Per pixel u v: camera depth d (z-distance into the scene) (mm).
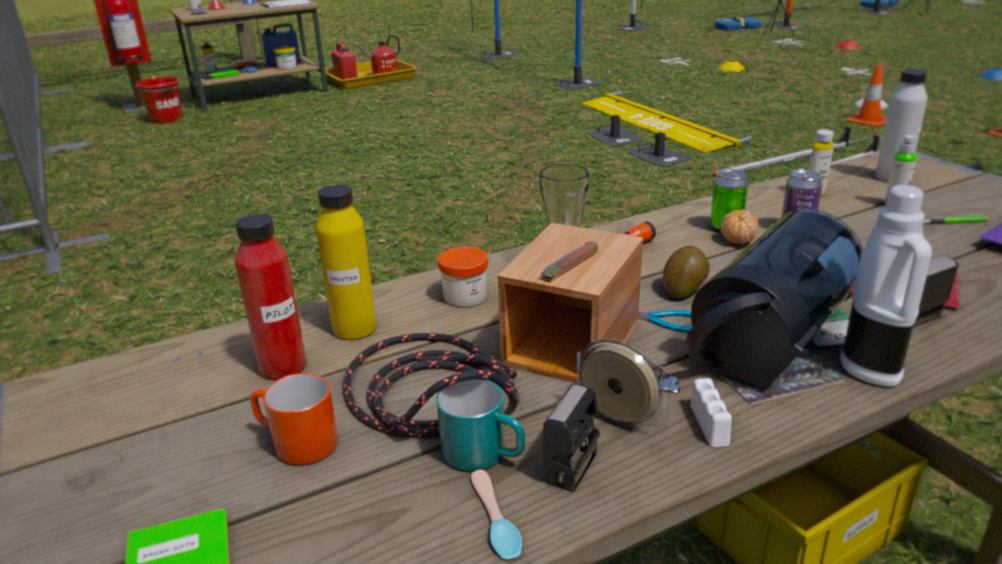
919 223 998
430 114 5041
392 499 925
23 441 1045
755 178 3849
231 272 3132
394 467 975
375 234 3411
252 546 868
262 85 5887
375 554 852
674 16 7869
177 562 836
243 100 5514
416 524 889
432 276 1426
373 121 4945
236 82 6000
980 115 4628
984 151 4079
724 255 1461
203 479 967
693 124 4558
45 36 5852
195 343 1249
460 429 929
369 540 870
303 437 960
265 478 965
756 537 1673
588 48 6660
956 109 4709
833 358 1152
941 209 1614
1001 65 5664
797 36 6740
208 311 2858
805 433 1005
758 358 1059
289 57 5488
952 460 1666
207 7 5398
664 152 4174
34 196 3232
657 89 5398
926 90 5146
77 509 928
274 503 927
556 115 4925
